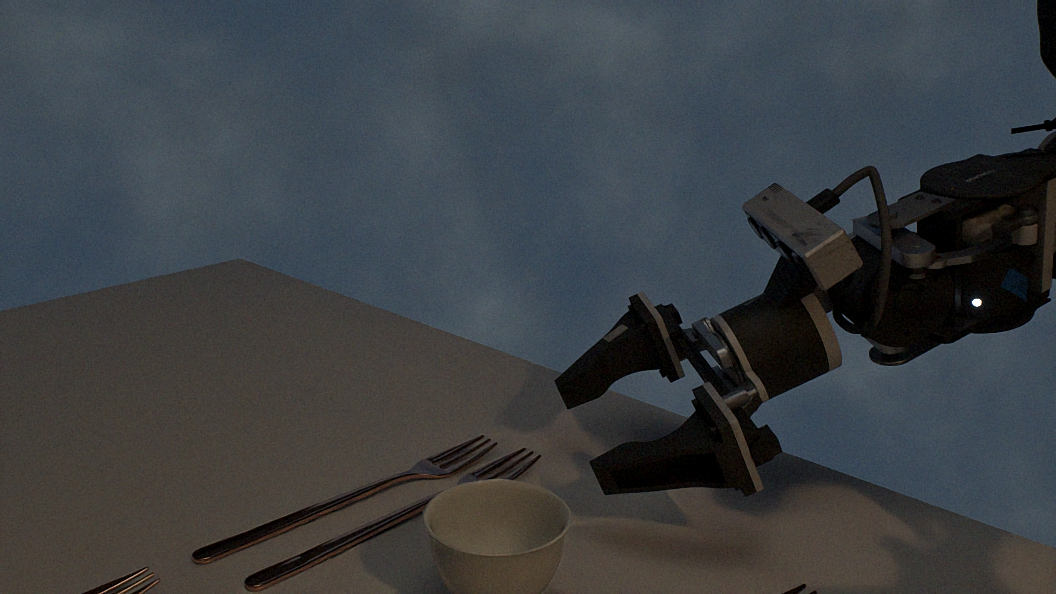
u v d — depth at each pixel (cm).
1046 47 65.0
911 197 59.4
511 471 63.2
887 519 58.6
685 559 54.3
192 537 55.3
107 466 62.7
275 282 98.4
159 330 85.4
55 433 66.8
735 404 52.0
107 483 60.7
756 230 59.4
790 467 64.4
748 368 56.1
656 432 68.8
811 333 56.1
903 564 54.3
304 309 91.1
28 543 54.4
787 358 56.2
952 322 61.4
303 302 93.0
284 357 80.2
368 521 57.3
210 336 84.3
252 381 75.6
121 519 56.9
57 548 54.0
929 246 54.6
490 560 45.3
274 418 69.7
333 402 72.4
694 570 53.3
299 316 89.4
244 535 55.0
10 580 51.2
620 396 74.4
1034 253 62.9
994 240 56.3
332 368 78.3
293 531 56.1
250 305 91.9
